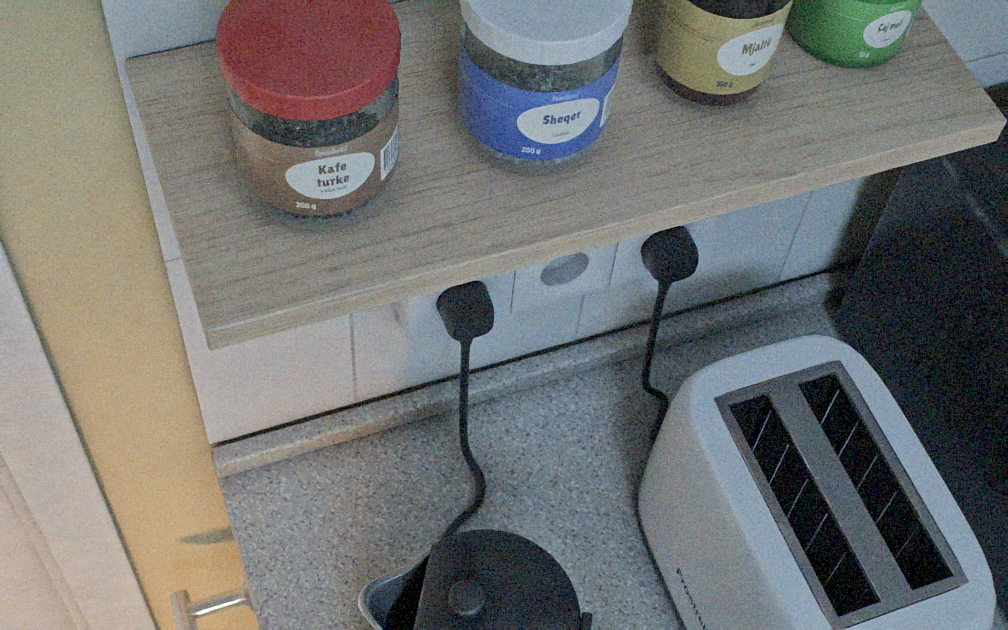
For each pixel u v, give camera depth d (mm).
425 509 1117
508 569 852
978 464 1066
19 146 789
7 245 852
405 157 725
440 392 1154
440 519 1113
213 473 1169
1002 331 991
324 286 675
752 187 730
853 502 931
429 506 1119
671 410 1000
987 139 779
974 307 1017
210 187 704
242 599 1199
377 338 1075
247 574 1075
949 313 1050
